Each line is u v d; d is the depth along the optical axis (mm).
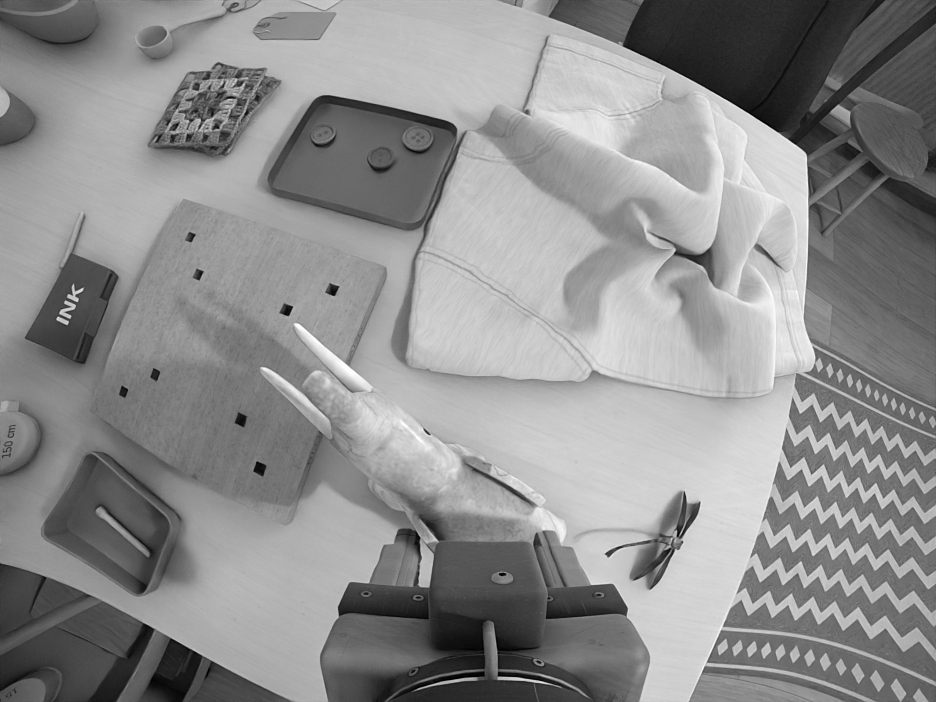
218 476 283
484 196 375
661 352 360
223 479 283
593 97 419
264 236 330
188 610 269
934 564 1225
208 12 398
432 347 327
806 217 429
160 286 310
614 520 328
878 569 1196
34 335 286
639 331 361
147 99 374
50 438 283
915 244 1622
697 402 358
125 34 393
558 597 147
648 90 431
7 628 568
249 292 318
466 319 339
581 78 422
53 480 276
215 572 281
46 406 289
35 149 345
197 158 362
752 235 335
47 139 349
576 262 369
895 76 1434
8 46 370
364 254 356
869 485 1272
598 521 326
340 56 407
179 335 303
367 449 205
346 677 104
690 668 300
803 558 1180
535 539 233
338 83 397
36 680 543
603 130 399
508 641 114
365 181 368
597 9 1682
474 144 387
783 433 362
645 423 349
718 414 358
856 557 1199
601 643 116
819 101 1464
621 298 343
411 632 122
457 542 146
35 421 282
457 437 331
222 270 319
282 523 282
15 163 339
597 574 316
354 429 181
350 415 176
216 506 295
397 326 345
